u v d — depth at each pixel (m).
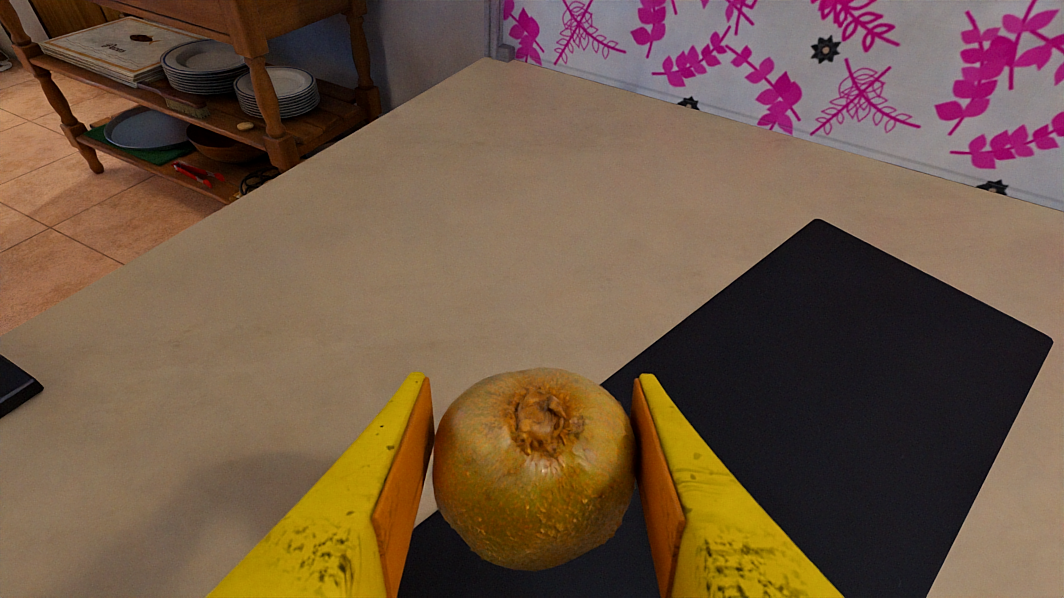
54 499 0.284
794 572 0.075
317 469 0.305
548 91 0.685
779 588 0.073
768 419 0.347
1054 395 0.379
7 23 1.495
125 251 1.577
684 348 0.386
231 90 1.442
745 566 0.076
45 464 0.297
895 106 0.571
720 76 0.637
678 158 0.584
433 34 1.362
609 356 0.378
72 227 1.638
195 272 0.412
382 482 0.093
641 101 0.681
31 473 0.293
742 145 0.615
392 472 0.095
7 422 0.314
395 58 1.462
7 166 1.842
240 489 0.294
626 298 0.422
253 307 0.390
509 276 0.431
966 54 0.518
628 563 0.278
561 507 0.105
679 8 0.614
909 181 0.580
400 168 0.534
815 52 0.576
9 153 1.898
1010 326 0.425
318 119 1.404
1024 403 0.372
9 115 2.082
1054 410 0.369
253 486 0.296
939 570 0.286
